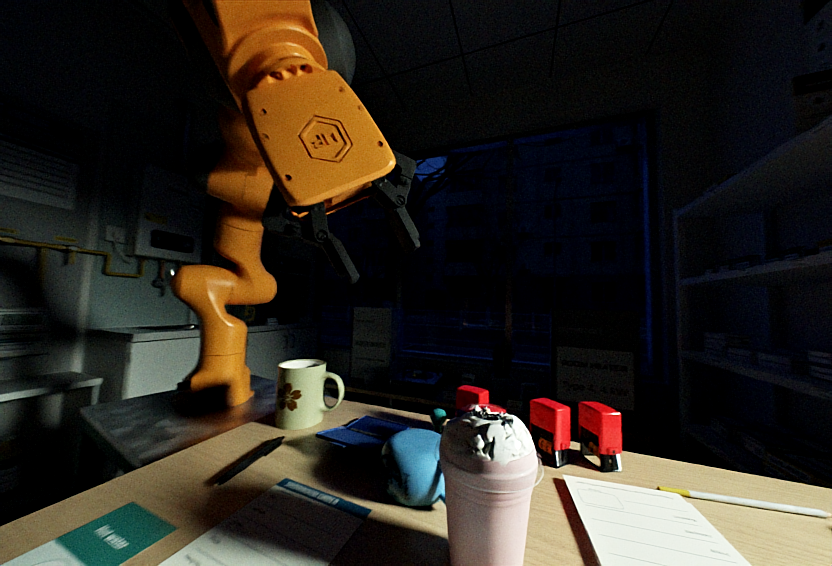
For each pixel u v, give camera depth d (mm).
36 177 1347
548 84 2114
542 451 501
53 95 1407
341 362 2568
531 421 493
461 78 2135
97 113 1553
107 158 1582
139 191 1629
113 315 1605
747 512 363
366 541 298
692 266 1723
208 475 401
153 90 1788
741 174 999
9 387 1169
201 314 735
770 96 1322
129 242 1620
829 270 816
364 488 384
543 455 488
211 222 2022
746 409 1448
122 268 1640
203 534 299
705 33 1730
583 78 2031
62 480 1307
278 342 2182
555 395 1570
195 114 2018
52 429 1411
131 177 1672
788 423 1221
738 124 1516
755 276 987
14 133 1288
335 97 228
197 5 206
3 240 1225
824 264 730
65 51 1442
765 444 1006
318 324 2587
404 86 2233
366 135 233
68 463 1362
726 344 1183
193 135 2007
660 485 414
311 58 236
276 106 214
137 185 1641
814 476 797
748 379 1436
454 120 2363
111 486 370
